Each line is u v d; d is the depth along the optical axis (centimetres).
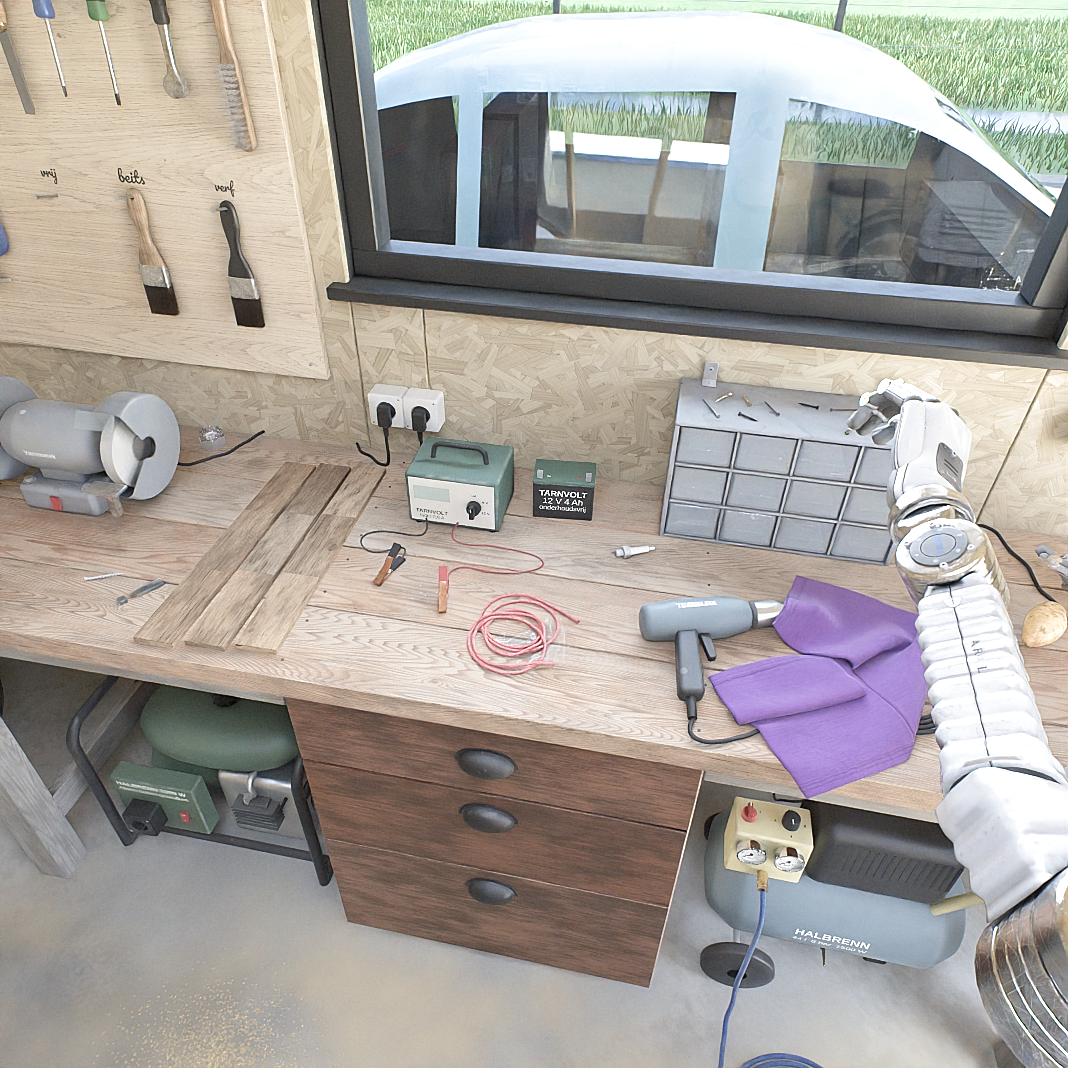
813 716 108.5
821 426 126.1
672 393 142.0
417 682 113.4
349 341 148.7
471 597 127.8
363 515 144.6
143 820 172.2
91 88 127.1
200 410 166.2
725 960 158.0
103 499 142.1
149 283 144.4
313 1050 155.3
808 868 149.1
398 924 163.6
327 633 120.8
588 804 123.3
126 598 126.2
